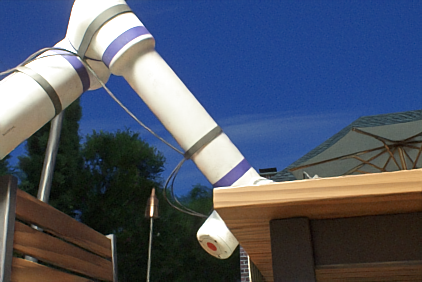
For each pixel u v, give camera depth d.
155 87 0.865
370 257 0.470
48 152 1.727
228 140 0.888
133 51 0.863
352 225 0.490
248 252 0.685
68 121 9.771
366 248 0.475
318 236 0.493
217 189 0.473
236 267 22.360
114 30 0.855
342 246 0.482
